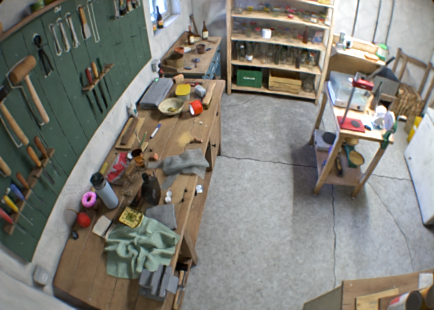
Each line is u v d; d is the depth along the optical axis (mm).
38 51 726
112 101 1449
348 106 1559
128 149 1545
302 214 2165
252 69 3341
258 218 2166
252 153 2673
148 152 1529
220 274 1840
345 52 1682
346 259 1824
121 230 1133
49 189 950
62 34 843
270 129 2914
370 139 1613
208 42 2601
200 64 2226
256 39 2699
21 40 602
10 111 651
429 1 1602
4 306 244
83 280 978
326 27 2329
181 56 2235
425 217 1842
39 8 583
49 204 950
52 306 604
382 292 879
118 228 1173
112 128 1572
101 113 1284
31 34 646
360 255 1826
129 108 1767
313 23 2387
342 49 1693
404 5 1898
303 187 2360
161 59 2164
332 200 2239
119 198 1308
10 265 663
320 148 2348
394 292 858
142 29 1627
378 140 1599
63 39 862
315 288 1692
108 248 1074
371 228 1988
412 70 2611
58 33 813
